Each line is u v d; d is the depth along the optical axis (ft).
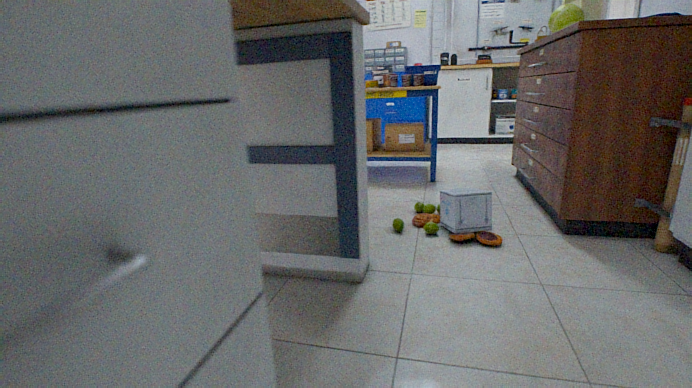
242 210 1.474
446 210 5.537
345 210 3.961
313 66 3.608
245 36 3.697
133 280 0.945
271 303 3.886
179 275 1.119
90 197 0.817
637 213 4.860
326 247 4.182
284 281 4.333
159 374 1.043
